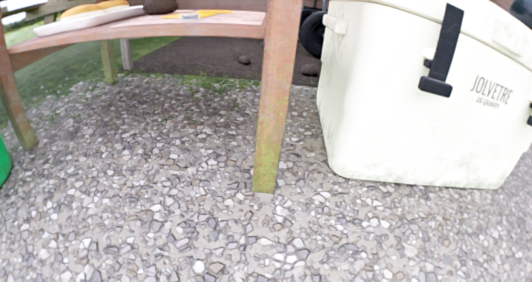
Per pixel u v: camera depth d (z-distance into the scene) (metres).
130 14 0.417
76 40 0.271
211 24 0.271
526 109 0.234
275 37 0.231
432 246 0.264
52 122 0.476
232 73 0.823
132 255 0.242
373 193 0.365
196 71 0.824
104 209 0.293
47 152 0.376
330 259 0.262
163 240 0.269
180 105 0.587
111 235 0.259
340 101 0.374
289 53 0.239
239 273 0.240
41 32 0.305
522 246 0.214
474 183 0.350
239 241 0.281
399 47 0.249
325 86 0.518
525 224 0.255
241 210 0.326
